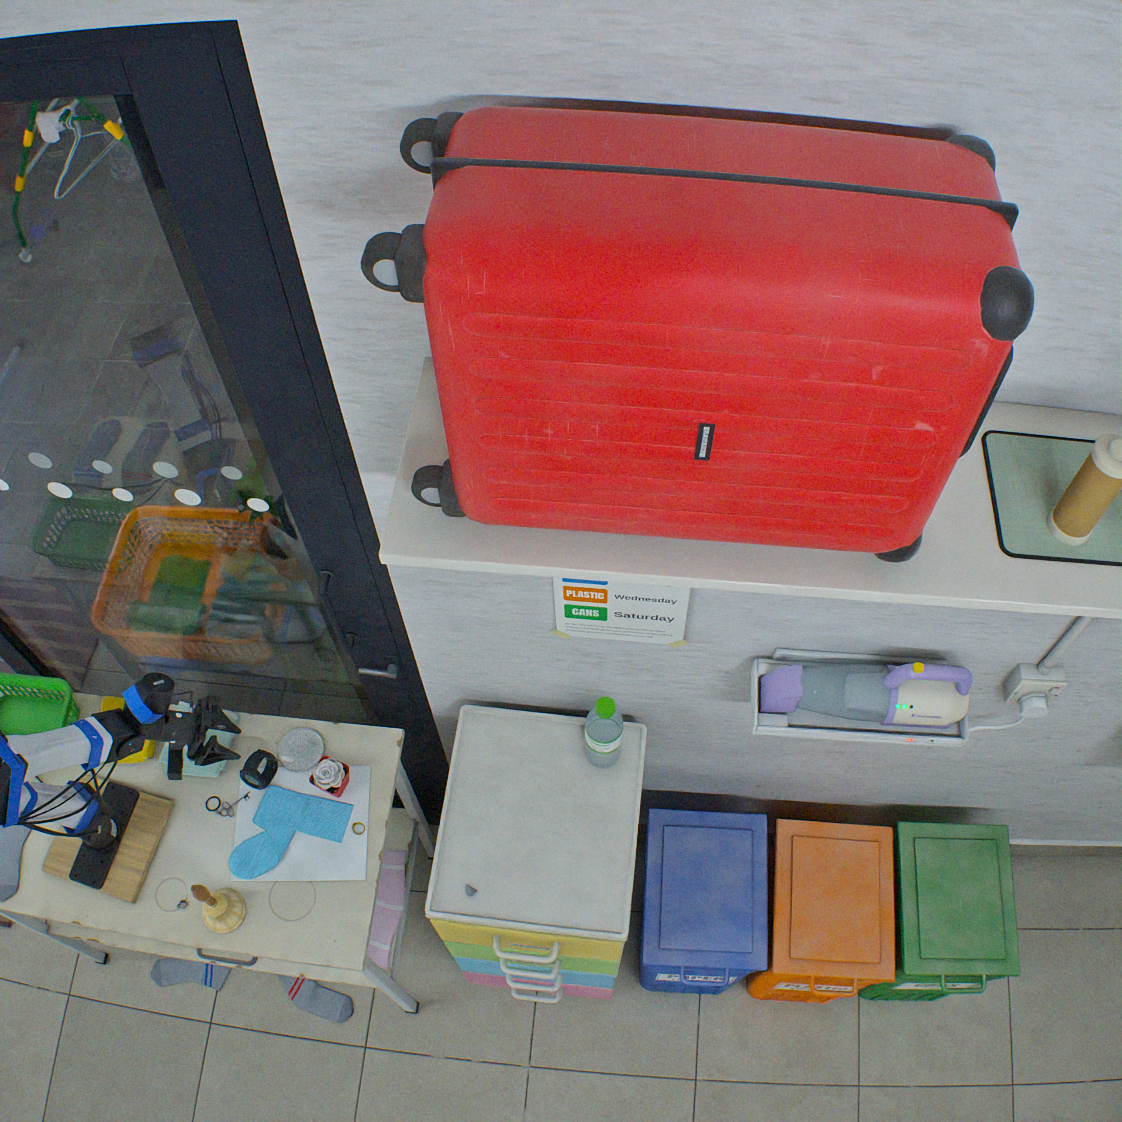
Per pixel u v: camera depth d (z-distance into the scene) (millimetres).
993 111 815
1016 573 1000
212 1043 2279
